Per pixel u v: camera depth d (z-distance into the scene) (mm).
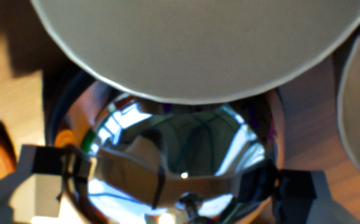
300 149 297
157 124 224
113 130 226
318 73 277
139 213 232
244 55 217
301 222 239
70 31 194
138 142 224
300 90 280
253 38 220
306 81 278
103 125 228
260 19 222
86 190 235
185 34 221
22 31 242
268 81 212
